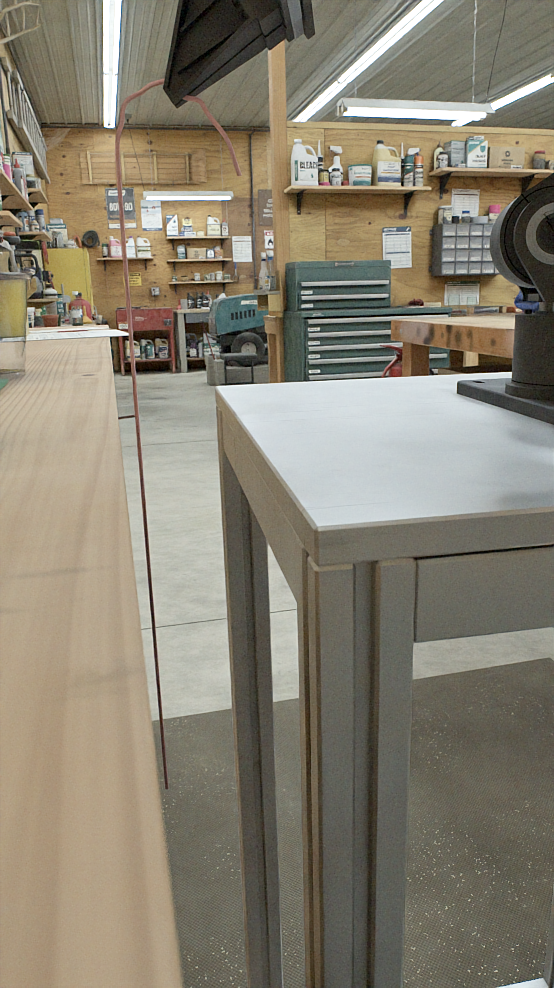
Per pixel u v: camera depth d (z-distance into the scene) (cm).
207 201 1013.8
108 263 1004.3
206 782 158.0
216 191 958.4
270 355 554.3
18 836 7.6
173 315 1044.0
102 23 604.0
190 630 232.5
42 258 815.8
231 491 65.5
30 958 6.2
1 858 7.3
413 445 38.9
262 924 80.6
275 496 34.6
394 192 483.2
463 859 134.2
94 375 53.6
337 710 28.1
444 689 192.2
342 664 27.5
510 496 28.9
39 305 503.8
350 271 461.8
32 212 588.5
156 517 352.6
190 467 453.2
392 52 700.7
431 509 27.5
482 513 27.0
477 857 134.5
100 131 957.9
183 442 531.1
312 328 448.9
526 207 43.1
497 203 507.9
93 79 760.0
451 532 26.9
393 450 37.8
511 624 28.7
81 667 11.1
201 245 1027.6
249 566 68.6
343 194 480.9
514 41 675.3
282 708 185.7
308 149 467.9
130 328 51.8
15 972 6.0
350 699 28.0
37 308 504.0
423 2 558.4
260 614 69.4
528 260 43.9
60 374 55.1
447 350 475.7
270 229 1044.7
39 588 14.3
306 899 34.3
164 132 977.0
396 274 504.0
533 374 47.3
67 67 716.6
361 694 28.9
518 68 760.9
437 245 496.3
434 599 27.7
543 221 43.2
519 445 38.2
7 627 12.6
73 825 7.8
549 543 27.8
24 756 9.0
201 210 1015.1
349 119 975.6
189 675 204.9
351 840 29.9
